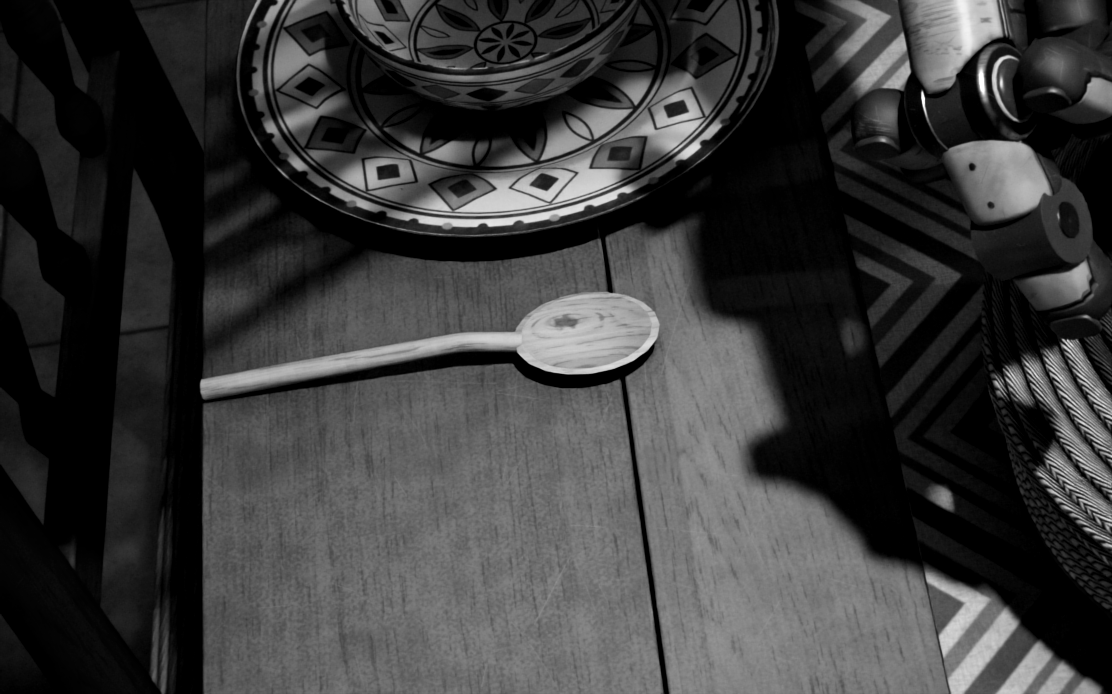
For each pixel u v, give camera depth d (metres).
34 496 1.880
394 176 1.002
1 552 0.985
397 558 0.900
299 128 1.025
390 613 0.885
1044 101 0.637
